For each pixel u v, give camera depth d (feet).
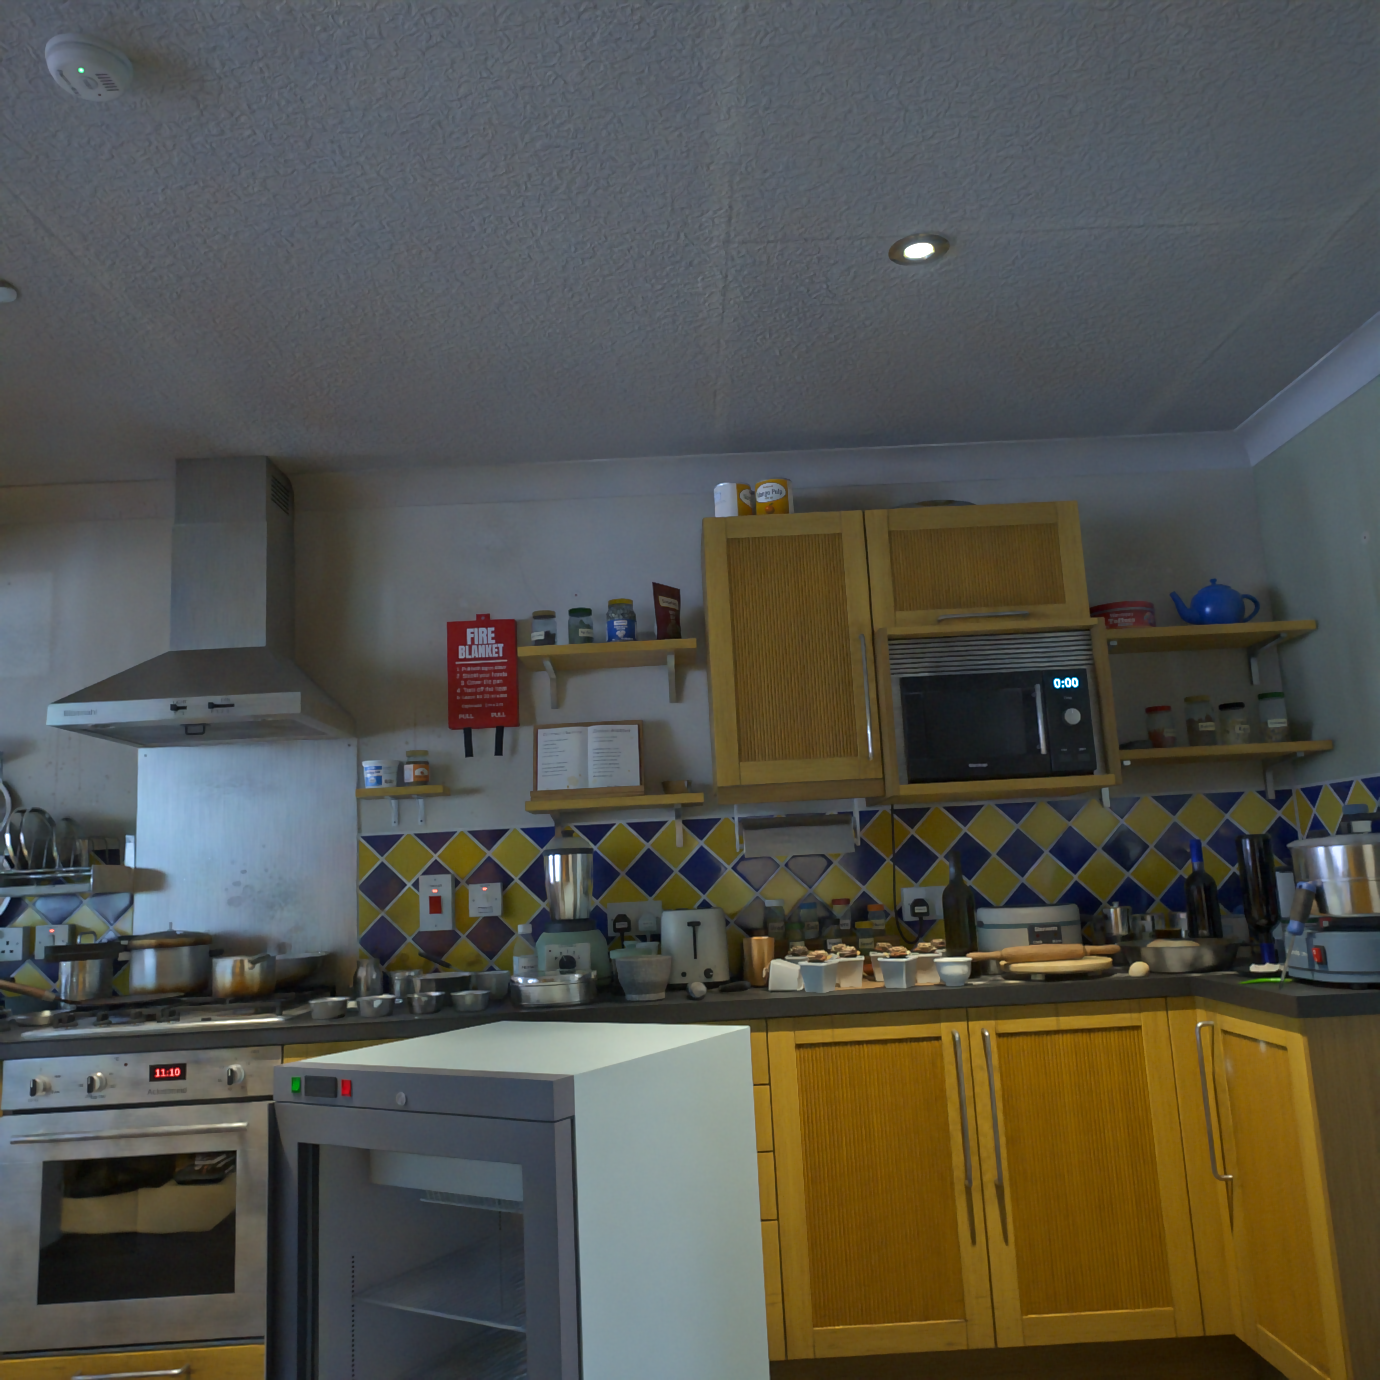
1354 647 9.707
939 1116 8.327
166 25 5.274
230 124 5.962
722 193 6.777
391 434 10.058
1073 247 7.576
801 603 9.872
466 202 6.736
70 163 6.209
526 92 5.834
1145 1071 8.391
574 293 7.829
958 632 9.584
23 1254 8.102
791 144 6.357
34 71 5.521
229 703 9.140
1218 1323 8.106
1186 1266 8.165
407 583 10.964
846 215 7.070
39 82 5.595
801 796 9.602
